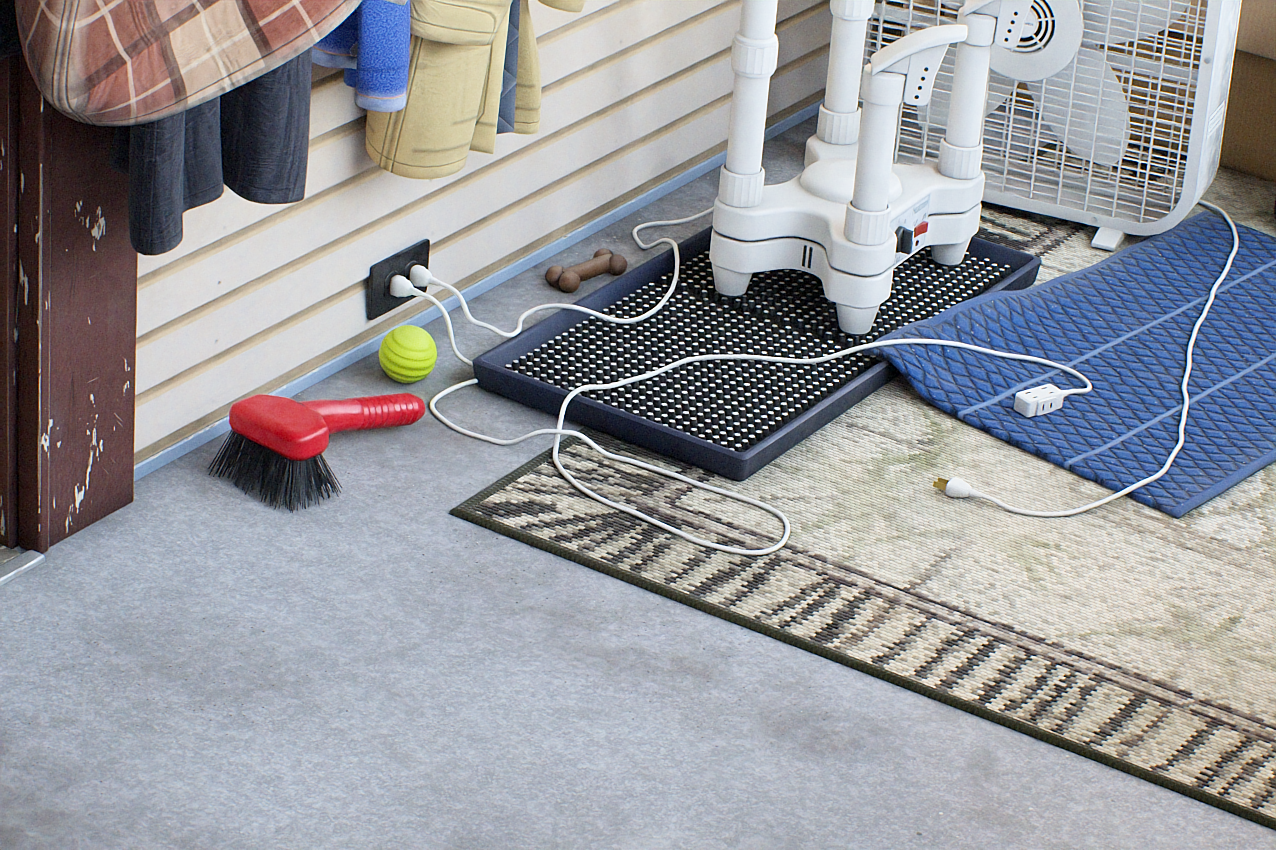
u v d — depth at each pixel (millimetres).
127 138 3471
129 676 3435
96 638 3496
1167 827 3334
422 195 4117
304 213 3929
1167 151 4909
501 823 3254
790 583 3700
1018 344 4263
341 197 3983
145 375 3757
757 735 3430
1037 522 3868
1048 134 4945
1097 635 3650
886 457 3982
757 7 4119
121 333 3644
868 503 3877
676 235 4517
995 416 4082
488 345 4178
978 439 4042
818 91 4924
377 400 3900
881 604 3674
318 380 4050
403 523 3763
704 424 3985
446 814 3260
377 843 3207
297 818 3234
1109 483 3950
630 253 4454
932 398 4101
